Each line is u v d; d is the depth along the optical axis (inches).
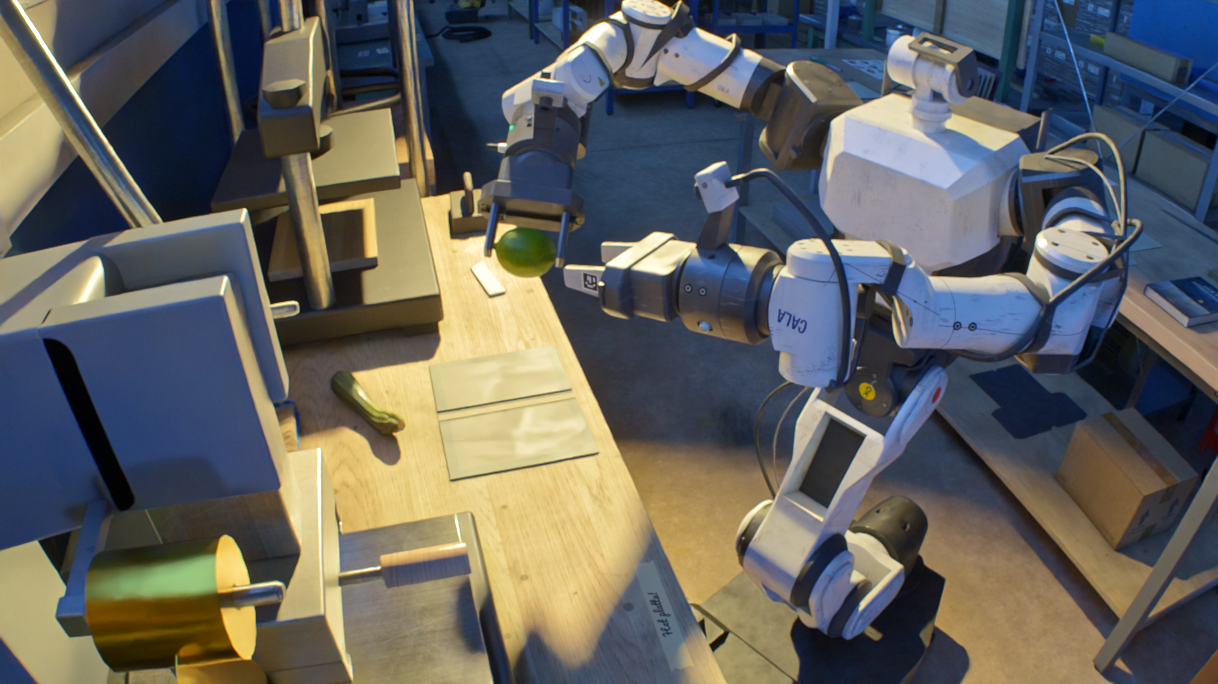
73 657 22.50
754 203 135.05
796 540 48.51
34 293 15.45
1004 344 25.76
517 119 37.03
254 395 16.84
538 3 294.93
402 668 25.96
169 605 13.45
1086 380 96.44
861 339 28.55
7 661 18.68
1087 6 151.82
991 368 93.72
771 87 45.21
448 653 26.58
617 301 29.33
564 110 37.02
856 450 48.35
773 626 64.43
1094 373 97.77
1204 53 106.59
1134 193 76.10
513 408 43.67
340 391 43.17
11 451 15.34
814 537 47.82
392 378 46.03
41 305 14.97
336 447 40.82
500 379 45.77
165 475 16.98
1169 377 96.58
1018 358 28.39
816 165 46.29
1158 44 115.70
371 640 26.91
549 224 36.45
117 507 17.04
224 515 19.53
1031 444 81.30
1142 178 82.10
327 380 45.84
